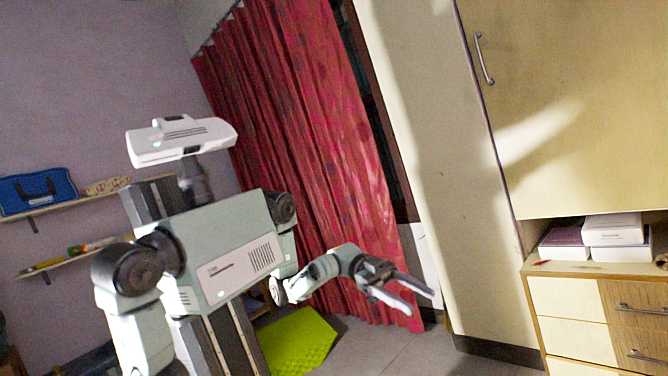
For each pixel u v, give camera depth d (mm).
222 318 867
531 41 1072
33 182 2060
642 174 982
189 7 2838
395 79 1463
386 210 1808
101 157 2488
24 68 2269
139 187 770
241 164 2701
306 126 1997
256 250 780
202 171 759
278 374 1892
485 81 1208
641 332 1000
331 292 2404
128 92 2671
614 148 1008
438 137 1406
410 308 582
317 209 2204
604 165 1038
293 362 1949
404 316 1966
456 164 1387
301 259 2552
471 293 1525
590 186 1081
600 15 940
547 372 1251
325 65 1762
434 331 1901
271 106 2202
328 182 2052
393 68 1453
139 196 770
